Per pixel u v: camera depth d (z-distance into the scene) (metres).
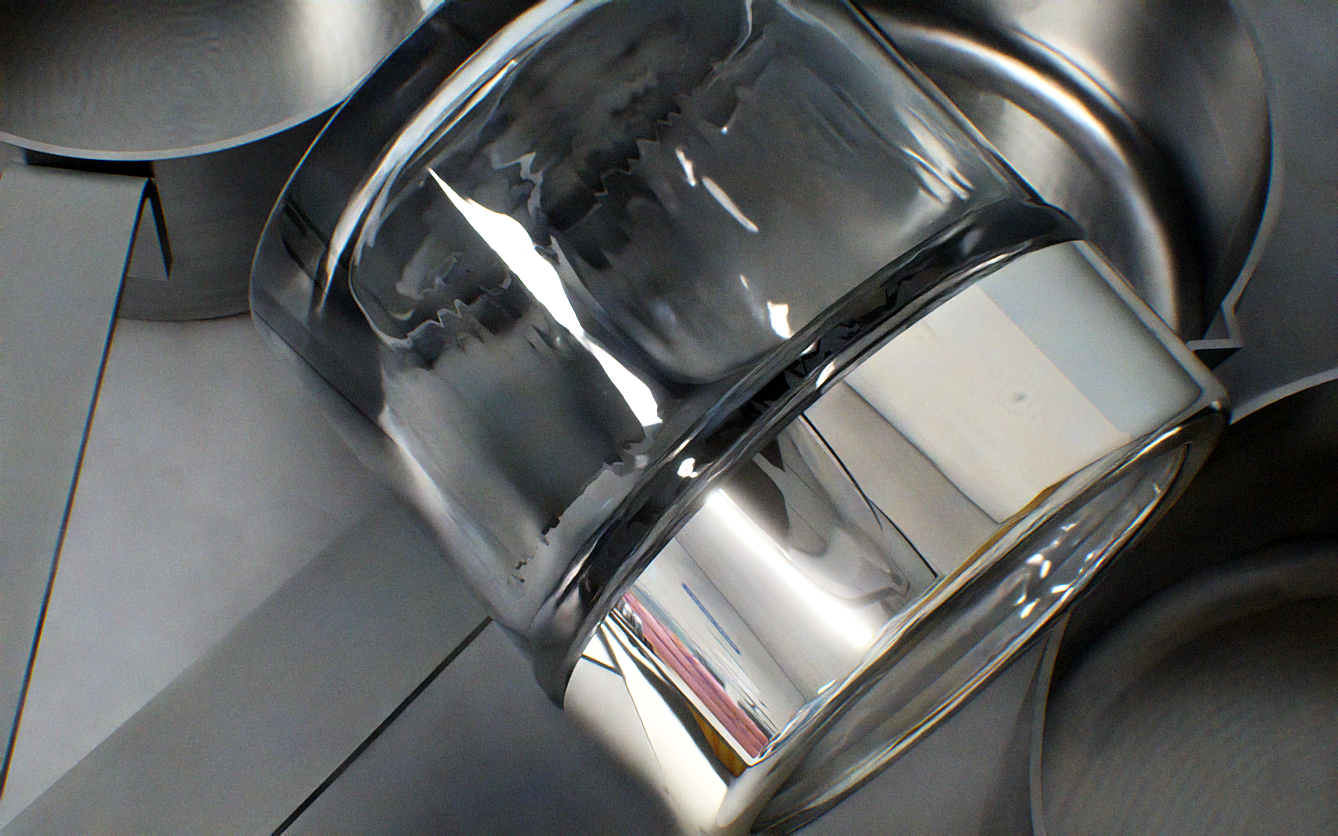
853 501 0.153
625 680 0.161
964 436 0.153
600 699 0.164
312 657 0.188
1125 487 0.180
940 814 0.220
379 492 0.232
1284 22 0.259
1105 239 0.246
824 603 0.152
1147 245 0.245
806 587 0.153
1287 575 0.230
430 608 0.191
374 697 0.186
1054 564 0.186
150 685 0.223
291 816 0.181
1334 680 0.226
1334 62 0.257
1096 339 0.159
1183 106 0.237
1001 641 0.190
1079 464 0.153
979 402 0.154
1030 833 0.186
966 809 0.220
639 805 0.219
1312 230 0.248
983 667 0.190
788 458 0.154
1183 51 0.233
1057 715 0.223
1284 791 0.221
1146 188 0.247
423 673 0.188
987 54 0.254
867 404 0.154
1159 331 0.165
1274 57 0.257
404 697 0.187
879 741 0.188
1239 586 0.229
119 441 0.233
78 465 0.198
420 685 0.188
